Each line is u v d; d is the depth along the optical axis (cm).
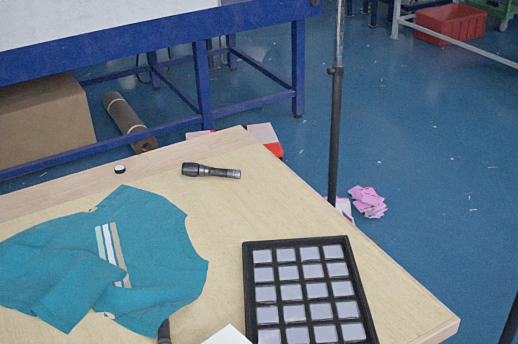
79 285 102.8
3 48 227.2
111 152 311.6
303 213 121.8
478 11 451.8
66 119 292.6
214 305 99.1
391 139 310.2
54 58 240.6
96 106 366.8
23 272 108.1
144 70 373.2
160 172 139.5
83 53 246.2
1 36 224.4
